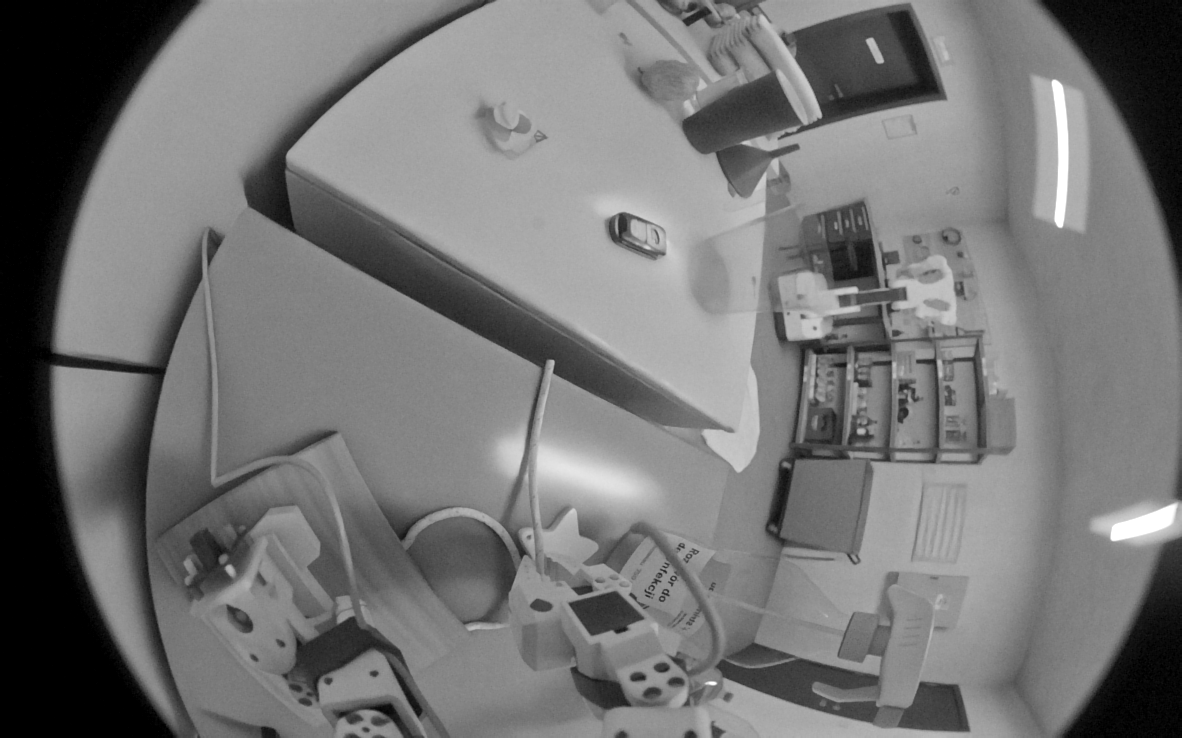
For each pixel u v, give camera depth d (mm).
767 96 311
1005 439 1500
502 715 207
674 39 441
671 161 389
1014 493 1470
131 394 68
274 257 129
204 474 94
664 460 357
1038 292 1550
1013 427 1465
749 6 567
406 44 248
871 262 2991
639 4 378
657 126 375
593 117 302
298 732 78
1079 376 924
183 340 86
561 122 274
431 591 180
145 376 88
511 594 164
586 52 295
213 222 132
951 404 2036
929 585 1685
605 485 302
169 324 114
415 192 191
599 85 308
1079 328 878
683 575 90
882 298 2206
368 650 91
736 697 1534
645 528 104
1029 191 1174
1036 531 1165
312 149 134
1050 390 1396
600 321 304
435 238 205
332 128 140
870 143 2245
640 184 347
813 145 2578
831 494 2235
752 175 482
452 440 213
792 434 2915
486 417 231
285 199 257
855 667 1828
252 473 119
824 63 1881
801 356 3142
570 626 129
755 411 2334
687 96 348
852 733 943
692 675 94
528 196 254
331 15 90
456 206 213
